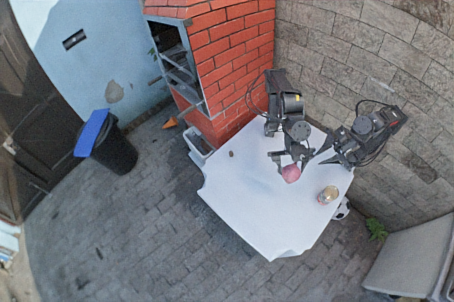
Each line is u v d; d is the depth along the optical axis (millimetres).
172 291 970
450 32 262
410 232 801
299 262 1111
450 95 374
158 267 1107
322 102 1015
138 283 978
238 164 927
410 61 476
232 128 1180
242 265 1141
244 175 883
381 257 922
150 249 1212
